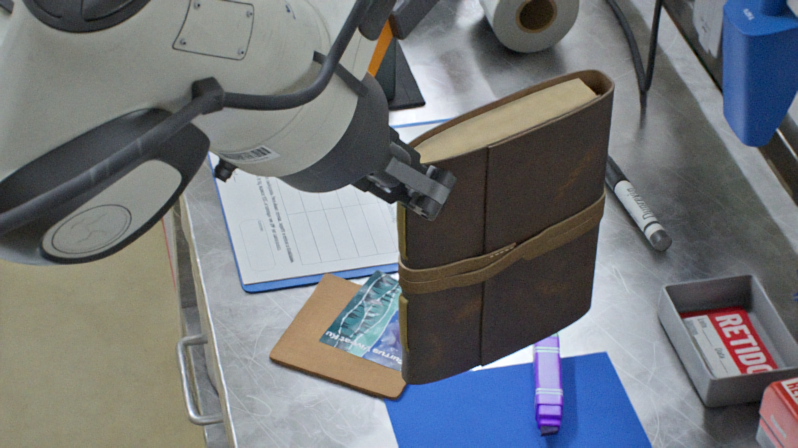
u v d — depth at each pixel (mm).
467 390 1410
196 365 2316
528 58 1820
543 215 1041
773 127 1488
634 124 1725
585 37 1855
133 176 717
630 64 1814
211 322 1473
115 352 2680
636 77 1794
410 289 1037
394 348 1443
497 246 1037
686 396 1411
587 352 1451
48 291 2794
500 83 1780
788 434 1311
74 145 702
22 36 688
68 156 703
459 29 1864
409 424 1378
